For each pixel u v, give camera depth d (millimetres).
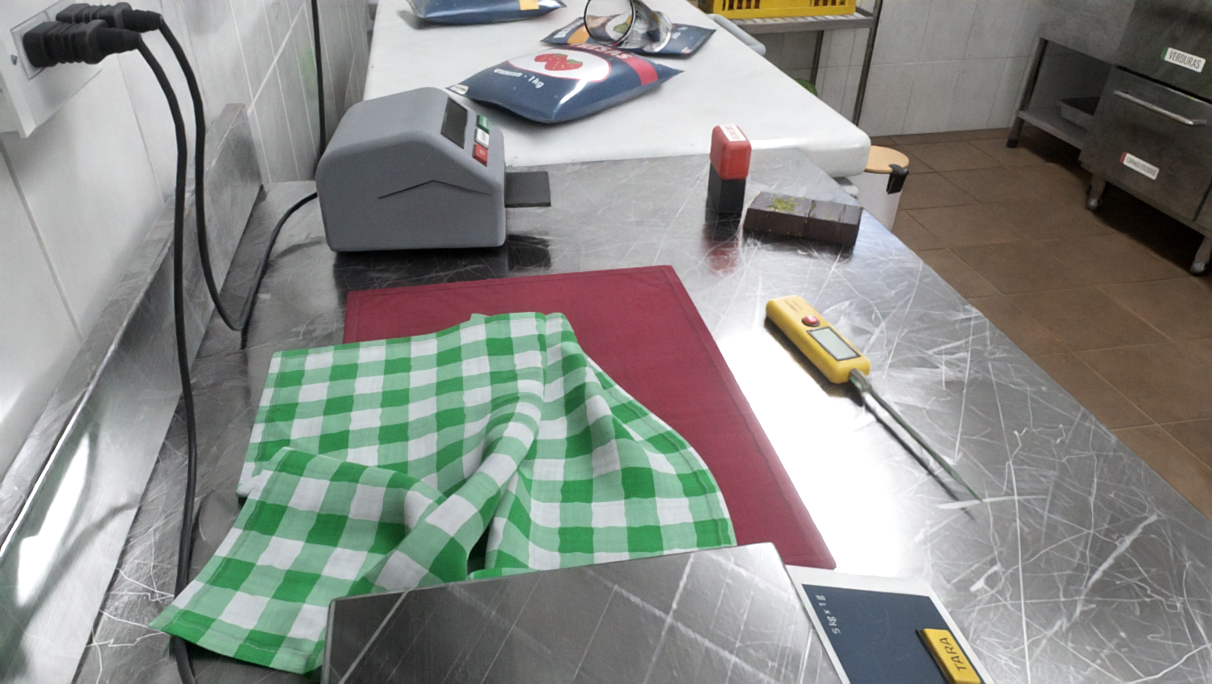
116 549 452
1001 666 396
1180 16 2355
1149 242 2662
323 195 715
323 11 1755
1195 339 2197
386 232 737
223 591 436
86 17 443
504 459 452
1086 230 2739
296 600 430
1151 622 416
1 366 405
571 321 657
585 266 735
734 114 1108
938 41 3306
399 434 540
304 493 484
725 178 804
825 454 524
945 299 682
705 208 835
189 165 707
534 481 502
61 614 387
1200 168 2337
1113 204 2907
